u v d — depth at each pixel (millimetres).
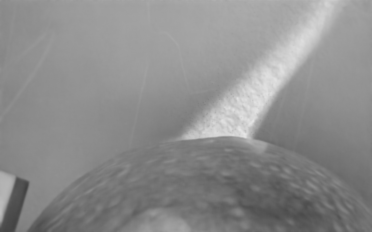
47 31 111
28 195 118
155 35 109
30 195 118
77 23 110
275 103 110
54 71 112
